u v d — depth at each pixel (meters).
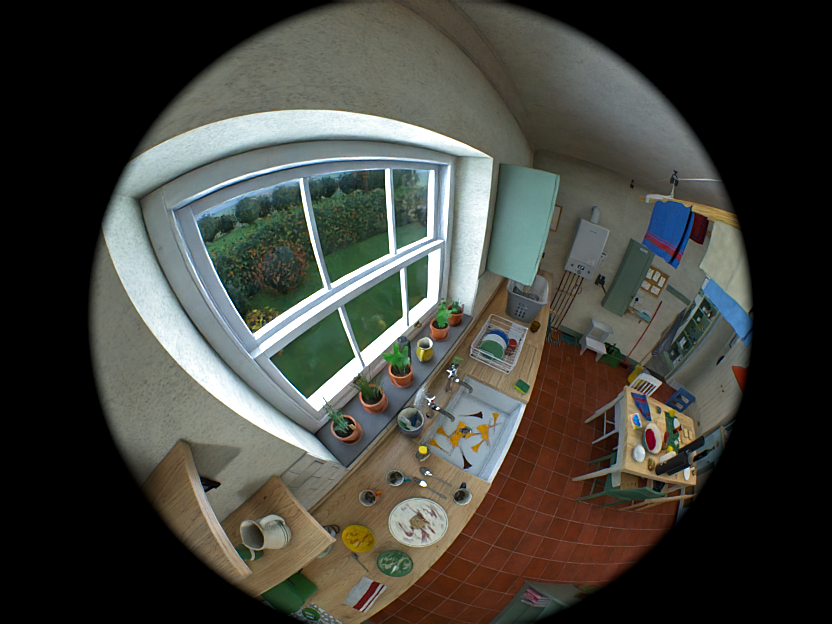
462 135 0.436
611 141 0.502
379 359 0.988
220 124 0.063
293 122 0.160
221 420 0.191
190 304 0.216
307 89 0.109
